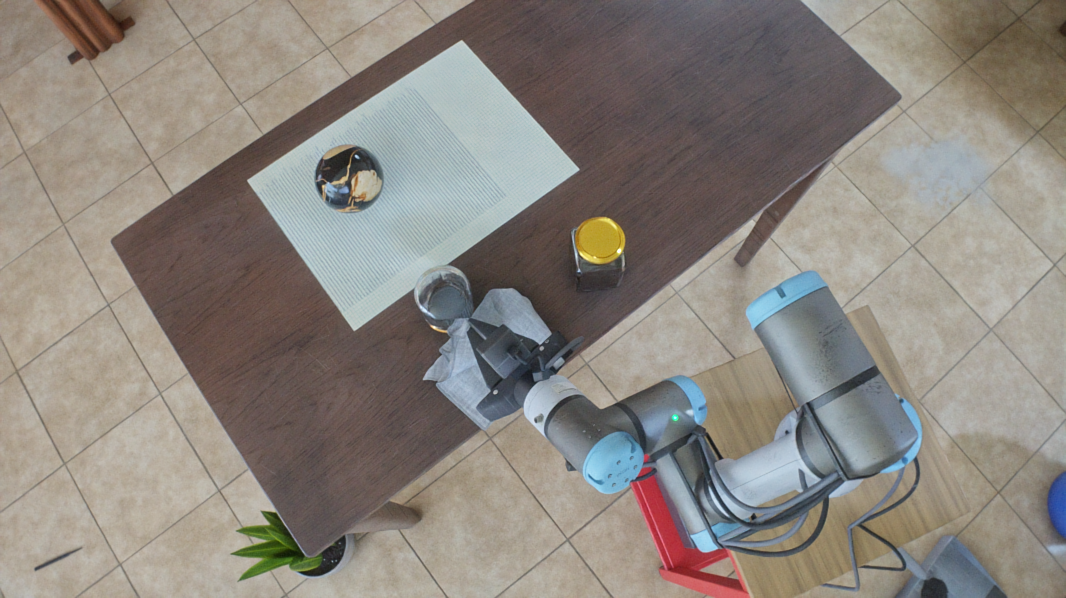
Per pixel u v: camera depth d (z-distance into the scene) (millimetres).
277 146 1135
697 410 788
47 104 2069
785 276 1893
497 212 1098
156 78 2090
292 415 1006
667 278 1065
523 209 1099
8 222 1951
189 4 2173
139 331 1852
